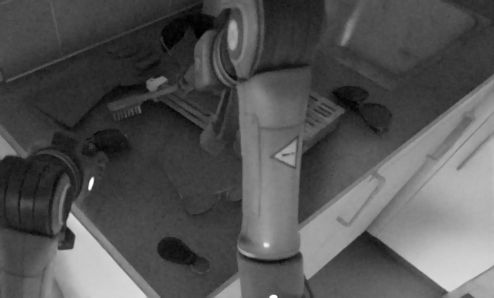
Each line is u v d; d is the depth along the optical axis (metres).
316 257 1.151
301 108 0.316
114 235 0.543
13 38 0.663
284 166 0.340
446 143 1.186
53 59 0.739
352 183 0.611
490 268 1.305
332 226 0.922
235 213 0.570
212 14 0.789
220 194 0.588
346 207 0.859
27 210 0.328
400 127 0.682
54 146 0.405
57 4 0.672
